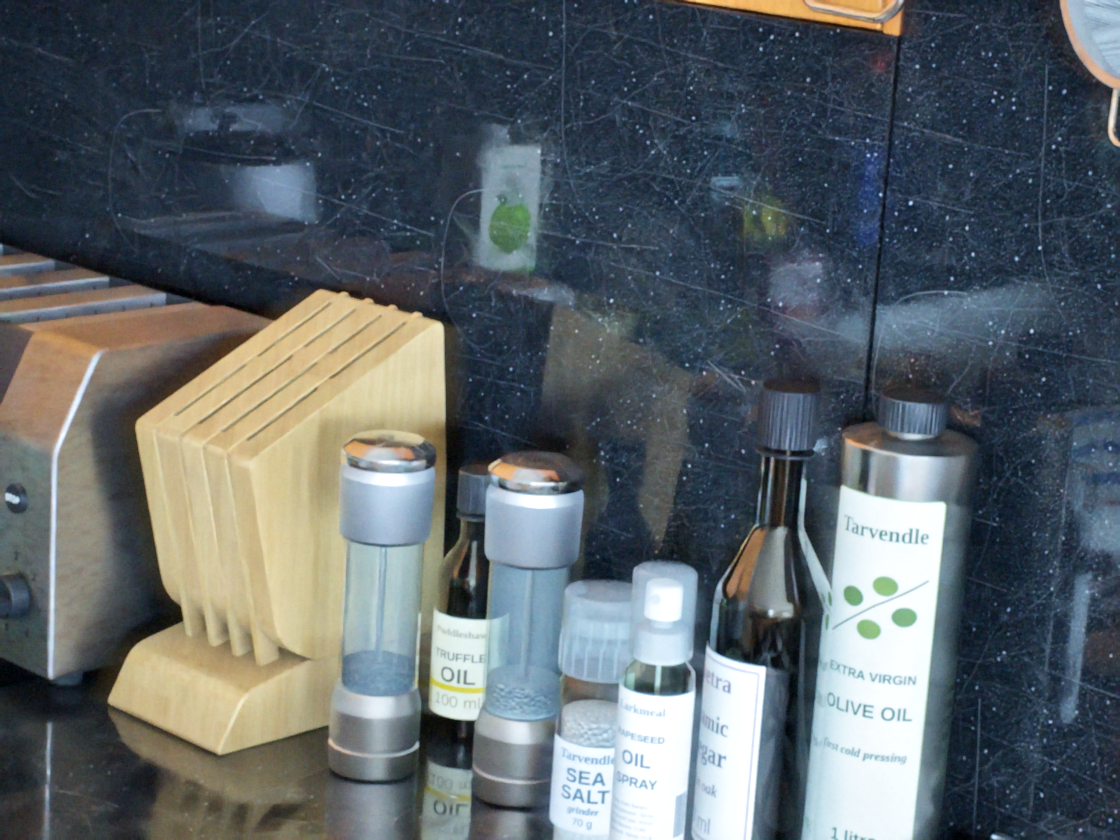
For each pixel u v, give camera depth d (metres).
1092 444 1.452
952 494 1.456
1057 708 1.490
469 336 1.768
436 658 1.699
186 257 1.957
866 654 1.475
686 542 1.661
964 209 1.489
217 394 1.698
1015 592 1.499
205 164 1.929
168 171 1.958
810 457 1.439
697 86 1.608
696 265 1.627
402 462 1.584
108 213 2.013
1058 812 1.499
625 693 1.432
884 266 1.531
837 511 1.483
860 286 1.545
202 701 1.677
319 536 1.676
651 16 1.626
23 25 2.055
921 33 1.494
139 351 1.720
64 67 2.026
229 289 1.929
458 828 1.573
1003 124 1.465
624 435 1.685
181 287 1.965
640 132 1.644
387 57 1.787
